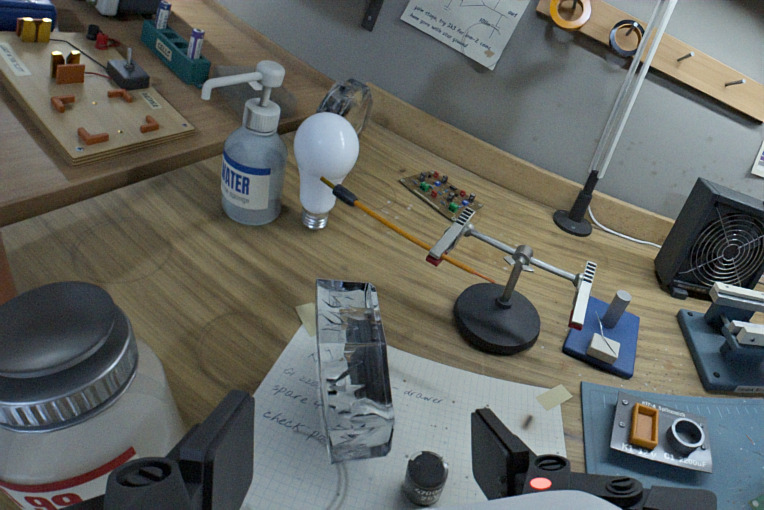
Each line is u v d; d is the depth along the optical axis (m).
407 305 0.220
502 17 0.525
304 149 0.191
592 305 0.344
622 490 0.059
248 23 0.410
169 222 0.104
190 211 0.125
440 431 0.136
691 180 0.620
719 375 0.292
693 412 0.243
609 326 0.318
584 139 0.575
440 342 0.206
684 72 0.576
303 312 0.146
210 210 0.143
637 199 0.604
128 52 0.123
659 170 0.606
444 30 0.506
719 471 0.181
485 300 0.259
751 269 0.491
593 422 0.198
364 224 0.272
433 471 0.093
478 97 0.532
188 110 0.188
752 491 0.164
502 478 0.060
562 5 0.526
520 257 0.254
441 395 0.162
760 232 0.501
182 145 0.156
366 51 0.482
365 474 0.083
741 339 0.304
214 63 0.277
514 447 0.067
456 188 0.432
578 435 0.183
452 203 0.385
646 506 0.054
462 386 0.179
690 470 0.177
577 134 0.571
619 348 0.293
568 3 0.528
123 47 0.144
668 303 0.425
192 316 0.079
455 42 0.512
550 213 0.527
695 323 0.378
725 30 0.603
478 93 0.532
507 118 0.545
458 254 0.322
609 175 0.590
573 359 0.261
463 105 0.528
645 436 0.190
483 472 0.069
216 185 0.164
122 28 0.155
